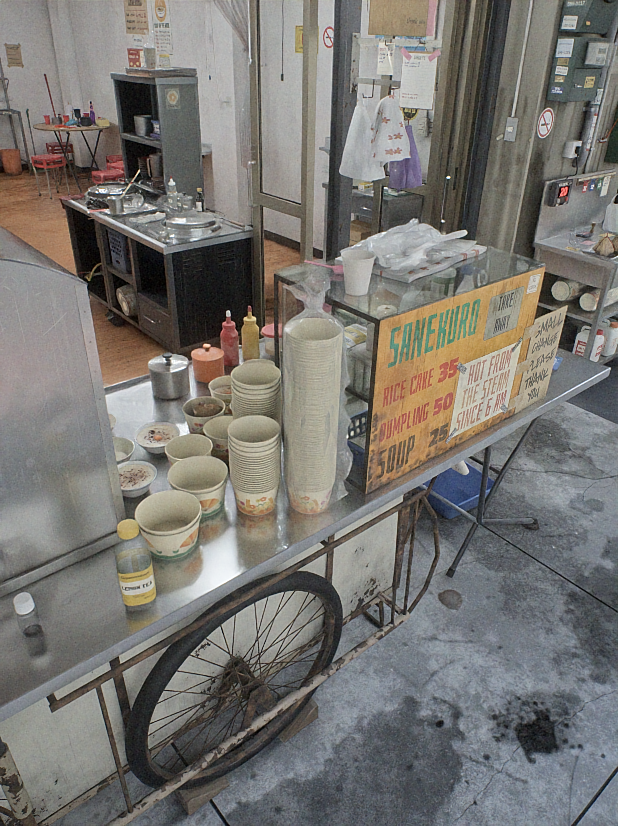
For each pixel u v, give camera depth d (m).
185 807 1.646
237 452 1.425
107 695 1.393
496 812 1.677
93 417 1.257
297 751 1.812
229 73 5.741
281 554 1.420
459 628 2.208
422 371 1.532
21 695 1.092
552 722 1.906
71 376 1.189
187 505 1.449
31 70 8.756
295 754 1.804
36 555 1.304
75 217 4.483
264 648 1.730
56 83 9.030
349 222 3.072
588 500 2.844
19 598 1.162
